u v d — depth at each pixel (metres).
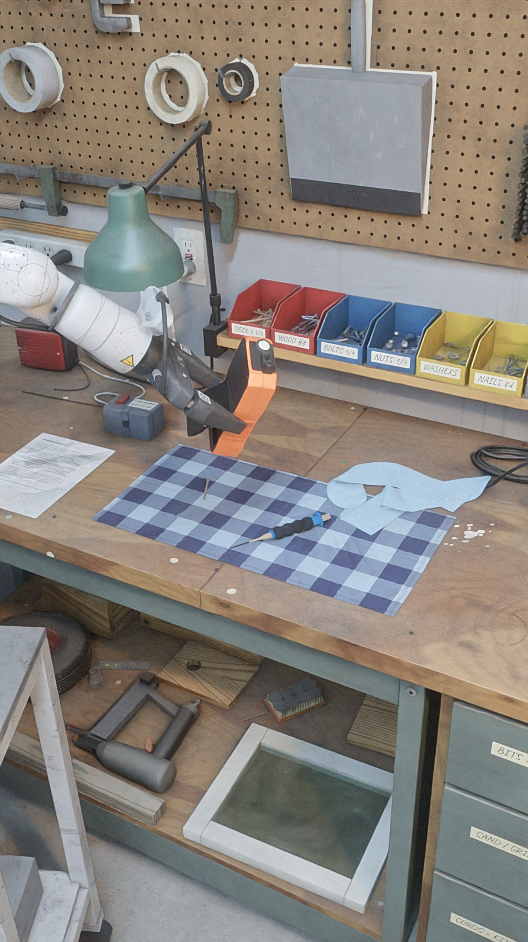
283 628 1.346
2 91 1.823
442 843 1.419
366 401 1.866
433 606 1.351
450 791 1.355
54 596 2.360
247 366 1.217
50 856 2.045
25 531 1.534
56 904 1.710
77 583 1.594
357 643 1.291
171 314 1.166
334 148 1.574
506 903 1.417
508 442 1.735
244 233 1.815
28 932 1.654
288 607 1.357
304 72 1.537
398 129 1.498
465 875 1.430
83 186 1.914
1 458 1.730
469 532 1.500
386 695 1.362
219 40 1.620
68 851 1.697
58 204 1.928
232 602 1.373
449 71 1.463
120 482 1.651
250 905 1.831
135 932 1.892
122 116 1.789
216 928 1.895
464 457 1.694
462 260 1.629
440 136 1.518
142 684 2.161
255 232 1.802
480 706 1.235
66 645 2.199
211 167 1.749
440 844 1.423
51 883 1.746
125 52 1.719
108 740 2.025
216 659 2.242
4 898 1.310
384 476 1.643
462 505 1.566
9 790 2.196
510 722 1.236
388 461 1.689
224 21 1.600
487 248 1.570
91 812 1.960
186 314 1.979
